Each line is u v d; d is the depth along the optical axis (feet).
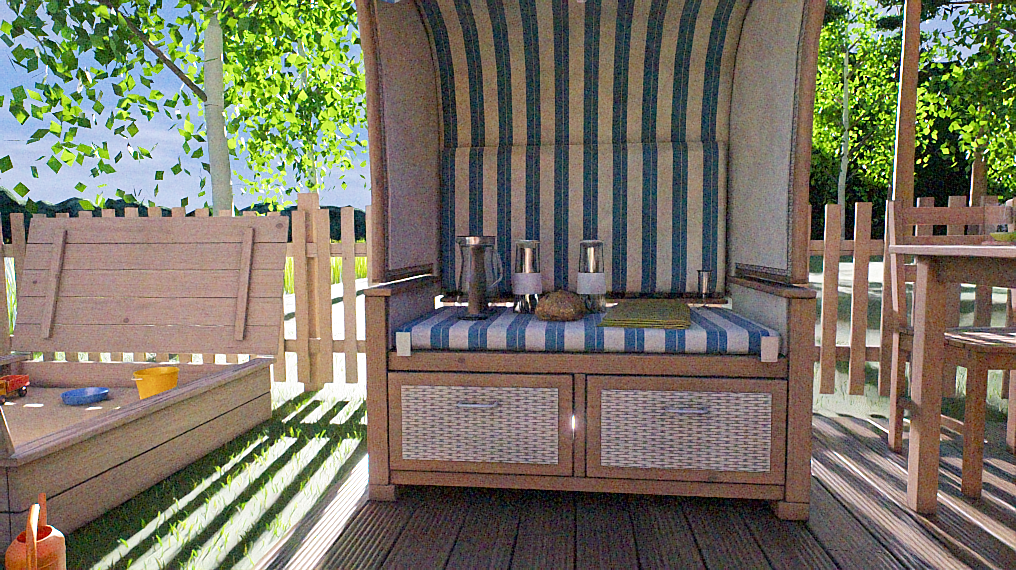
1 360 8.807
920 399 5.606
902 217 7.300
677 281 7.683
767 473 5.511
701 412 5.387
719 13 7.041
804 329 5.376
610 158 7.726
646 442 5.599
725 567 4.744
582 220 7.788
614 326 5.839
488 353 5.752
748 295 6.690
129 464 6.047
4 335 10.853
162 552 5.011
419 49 7.121
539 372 5.708
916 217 7.290
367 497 6.060
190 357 10.508
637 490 5.689
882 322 9.199
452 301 8.056
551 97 7.851
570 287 7.887
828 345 9.305
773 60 6.000
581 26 7.310
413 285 6.496
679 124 7.780
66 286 9.343
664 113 7.772
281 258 9.034
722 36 7.278
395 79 6.192
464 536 5.246
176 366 8.828
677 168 7.638
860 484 6.358
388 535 5.277
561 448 5.705
